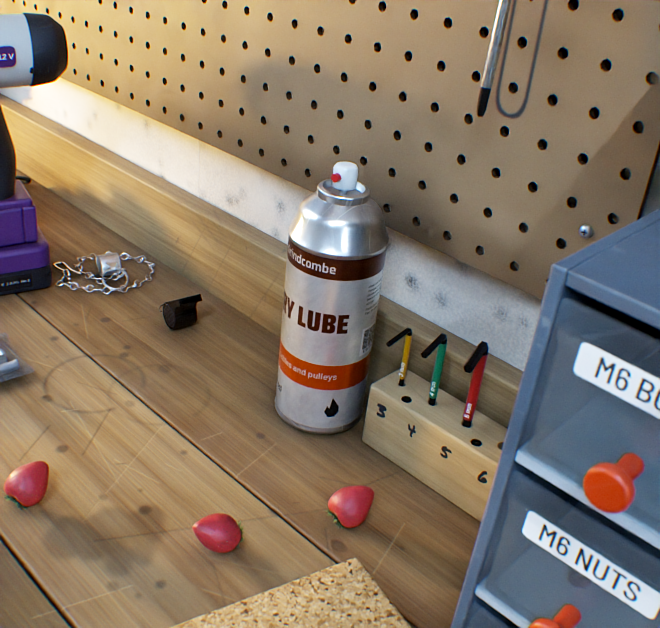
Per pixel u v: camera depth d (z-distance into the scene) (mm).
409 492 509
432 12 456
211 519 440
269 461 524
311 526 476
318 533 472
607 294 253
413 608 429
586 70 400
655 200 422
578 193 426
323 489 505
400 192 517
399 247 568
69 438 524
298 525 476
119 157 787
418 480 520
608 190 413
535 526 302
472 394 481
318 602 392
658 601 270
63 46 611
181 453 522
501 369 515
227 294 694
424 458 509
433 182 495
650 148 389
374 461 533
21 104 915
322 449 539
